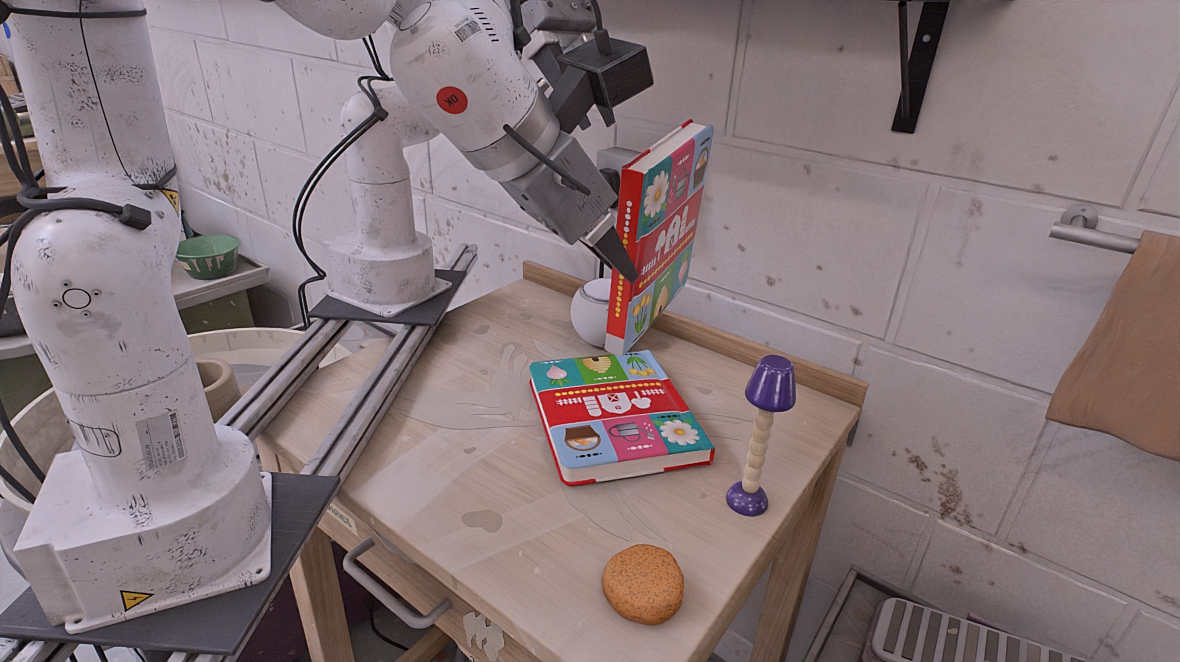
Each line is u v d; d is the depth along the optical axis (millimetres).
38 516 454
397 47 421
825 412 799
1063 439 766
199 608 480
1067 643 850
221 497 478
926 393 844
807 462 713
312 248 1692
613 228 551
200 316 1707
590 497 649
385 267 877
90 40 437
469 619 605
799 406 808
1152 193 639
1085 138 655
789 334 935
